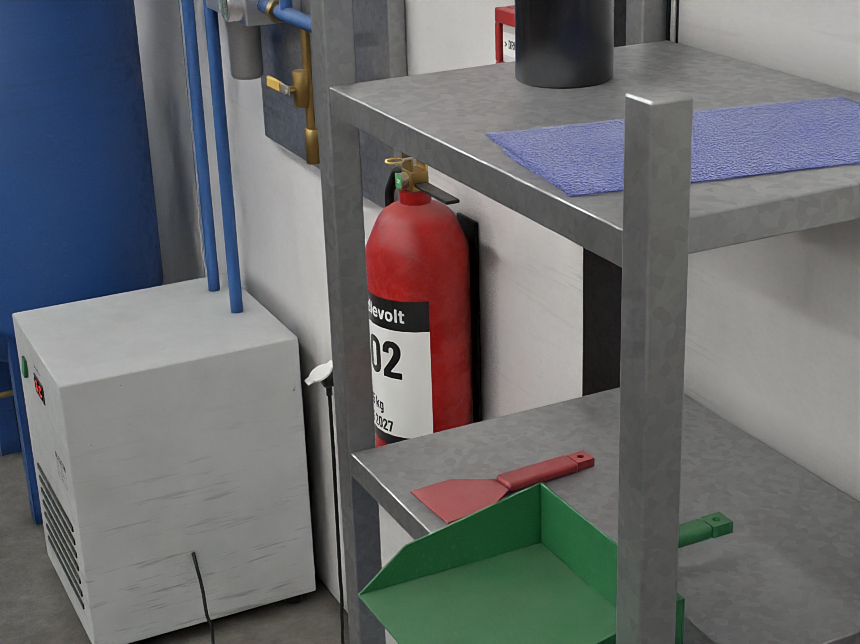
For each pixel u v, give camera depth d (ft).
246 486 9.862
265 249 10.385
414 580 4.618
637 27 5.469
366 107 4.702
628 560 3.718
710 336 5.629
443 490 5.138
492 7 6.692
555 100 4.666
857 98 4.557
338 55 4.944
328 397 9.068
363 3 7.746
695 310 5.687
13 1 10.109
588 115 4.472
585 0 4.709
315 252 9.460
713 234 3.577
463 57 7.049
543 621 4.382
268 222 10.208
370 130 4.708
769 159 3.929
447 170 4.250
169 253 12.850
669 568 3.711
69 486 9.429
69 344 9.685
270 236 10.227
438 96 4.771
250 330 9.806
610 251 3.521
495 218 7.071
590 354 6.473
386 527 9.253
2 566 11.036
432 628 4.368
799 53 4.851
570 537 4.607
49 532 10.588
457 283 7.142
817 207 3.697
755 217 3.619
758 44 5.033
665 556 3.691
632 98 3.297
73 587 10.048
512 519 4.720
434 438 5.563
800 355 5.154
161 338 9.728
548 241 6.640
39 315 10.196
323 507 10.323
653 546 3.662
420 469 5.333
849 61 4.644
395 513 5.169
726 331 5.528
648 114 3.251
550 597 4.502
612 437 5.520
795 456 5.292
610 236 3.508
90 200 10.826
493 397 7.475
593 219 3.564
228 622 10.235
